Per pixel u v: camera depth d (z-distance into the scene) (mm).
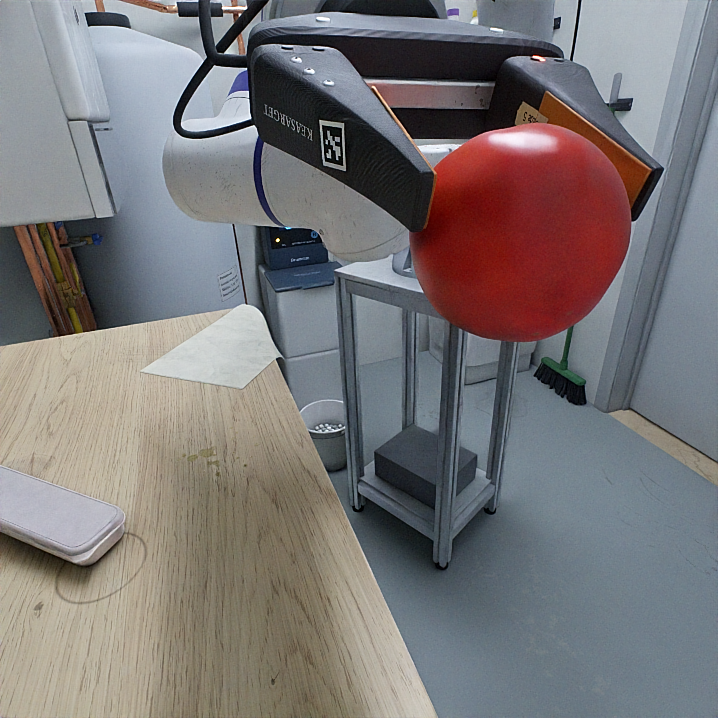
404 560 1436
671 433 1899
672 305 1784
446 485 1234
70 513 429
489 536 1500
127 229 1375
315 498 473
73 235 1441
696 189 1617
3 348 834
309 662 332
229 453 543
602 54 1731
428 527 1369
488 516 1573
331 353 1937
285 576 395
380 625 353
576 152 112
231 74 1777
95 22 1297
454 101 197
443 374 1095
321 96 141
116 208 1345
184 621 363
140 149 1297
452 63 192
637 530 1494
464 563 1416
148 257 1422
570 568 1384
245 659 336
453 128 211
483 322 133
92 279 1487
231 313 922
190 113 1361
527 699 1086
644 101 1616
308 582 389
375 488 1510
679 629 1211
